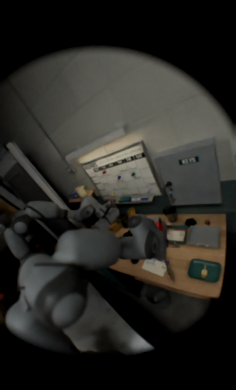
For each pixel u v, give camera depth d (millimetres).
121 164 919
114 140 838
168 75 478
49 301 209
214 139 556
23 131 1216
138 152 797
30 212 765
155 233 580
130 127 731
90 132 882
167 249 818
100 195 1275
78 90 716
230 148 537
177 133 630
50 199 1382
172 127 624
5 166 1394
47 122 999
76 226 1552
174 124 610
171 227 907
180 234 832
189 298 1178
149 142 737
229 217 767
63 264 271
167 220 983
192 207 876
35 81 787
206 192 675
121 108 684
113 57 520
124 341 560
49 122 990
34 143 1262
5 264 3867
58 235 2190
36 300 219
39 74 737
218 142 556
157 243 536
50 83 757
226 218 784
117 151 859
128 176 960
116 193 1149
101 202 1383
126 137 785
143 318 1262
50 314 203
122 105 668
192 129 581
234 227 788
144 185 944
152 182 893
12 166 1276
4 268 3705
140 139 751
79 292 238
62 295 218
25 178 1336
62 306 212
